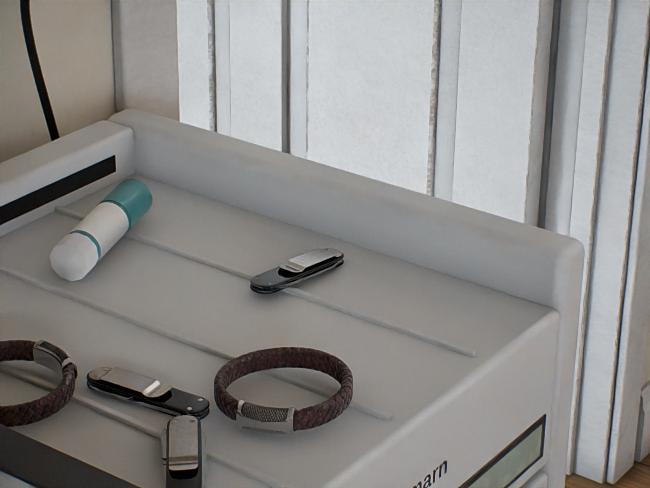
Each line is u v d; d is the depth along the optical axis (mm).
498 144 2168
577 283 987
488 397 929
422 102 2220
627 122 2098
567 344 999
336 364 890
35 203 1077
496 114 2154
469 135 2189
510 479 980
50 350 897
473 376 911
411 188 2281
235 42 2356
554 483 1040
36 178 1072
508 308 980
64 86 1219
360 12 2224
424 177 2262
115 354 926
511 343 943
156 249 1045
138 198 1058
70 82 1223
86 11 1217
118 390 881
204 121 2450
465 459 926
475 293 996
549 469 1031
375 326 958
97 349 931
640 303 2219
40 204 1081
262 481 815
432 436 886
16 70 1175
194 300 985
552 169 2189
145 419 866
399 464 863
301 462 831
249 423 848
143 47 1258
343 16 2242
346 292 996
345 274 1017
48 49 1195
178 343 938
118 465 827
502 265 993
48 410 859
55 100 1215
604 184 2150
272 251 1044
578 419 2307
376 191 1042
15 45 1167
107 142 1120
